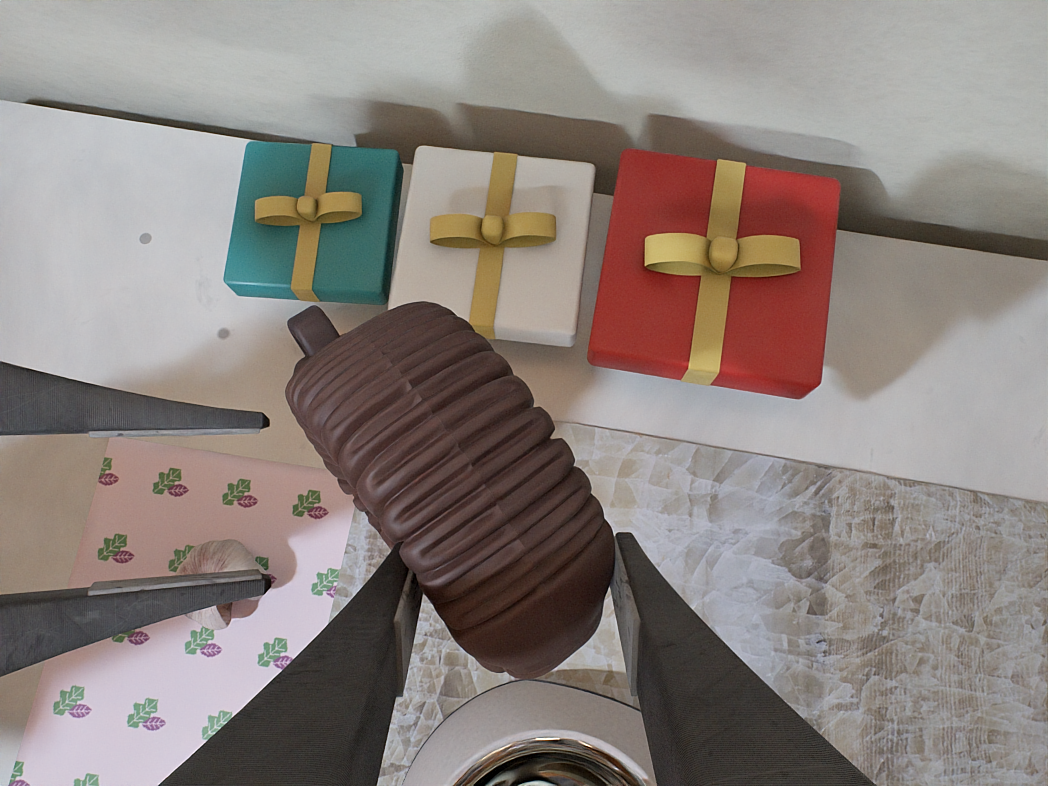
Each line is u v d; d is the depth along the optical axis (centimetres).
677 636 13.4
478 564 14.7
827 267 51.2
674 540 56.9
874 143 55.9
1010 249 66.2
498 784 51.6
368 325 17.0
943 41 46.0
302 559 57.3
